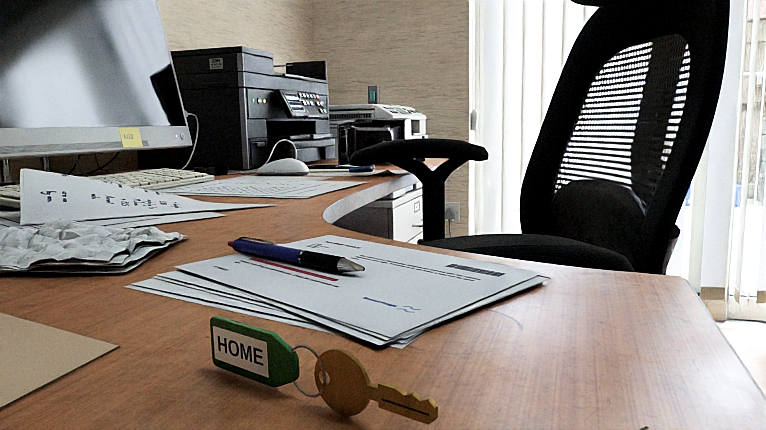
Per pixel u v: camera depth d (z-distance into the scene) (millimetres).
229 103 1305
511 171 2424
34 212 618
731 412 195
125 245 437
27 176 640
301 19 2449
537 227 1083
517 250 546
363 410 202
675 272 2271
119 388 223
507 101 2385
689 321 283
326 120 1711
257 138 1349
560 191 1019
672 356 242
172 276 382
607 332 271
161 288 358
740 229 2187
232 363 231
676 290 335
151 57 1191
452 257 412
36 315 314
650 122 825
